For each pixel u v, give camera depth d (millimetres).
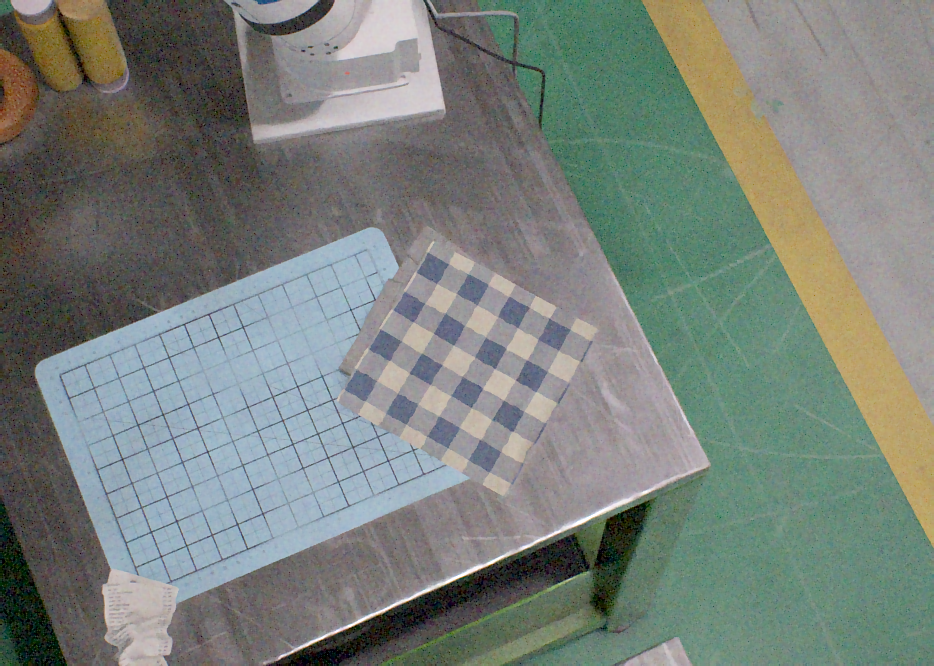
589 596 2525
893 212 2906
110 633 1908
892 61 2979
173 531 1938
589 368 1993
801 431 2805
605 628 2650
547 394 1979
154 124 2071
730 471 2787
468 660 2564
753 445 2799
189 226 2037
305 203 2045
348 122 2059
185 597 1919
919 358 2838
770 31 2994
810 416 2812
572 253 2030
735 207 2907
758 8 3005
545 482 1957
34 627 2717
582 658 2707
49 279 2019
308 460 1961
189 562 1929
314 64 2008
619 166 2926
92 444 1965
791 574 2743
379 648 2569
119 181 2052
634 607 2568
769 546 2755
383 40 2005
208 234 2034
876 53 2983
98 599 1920
